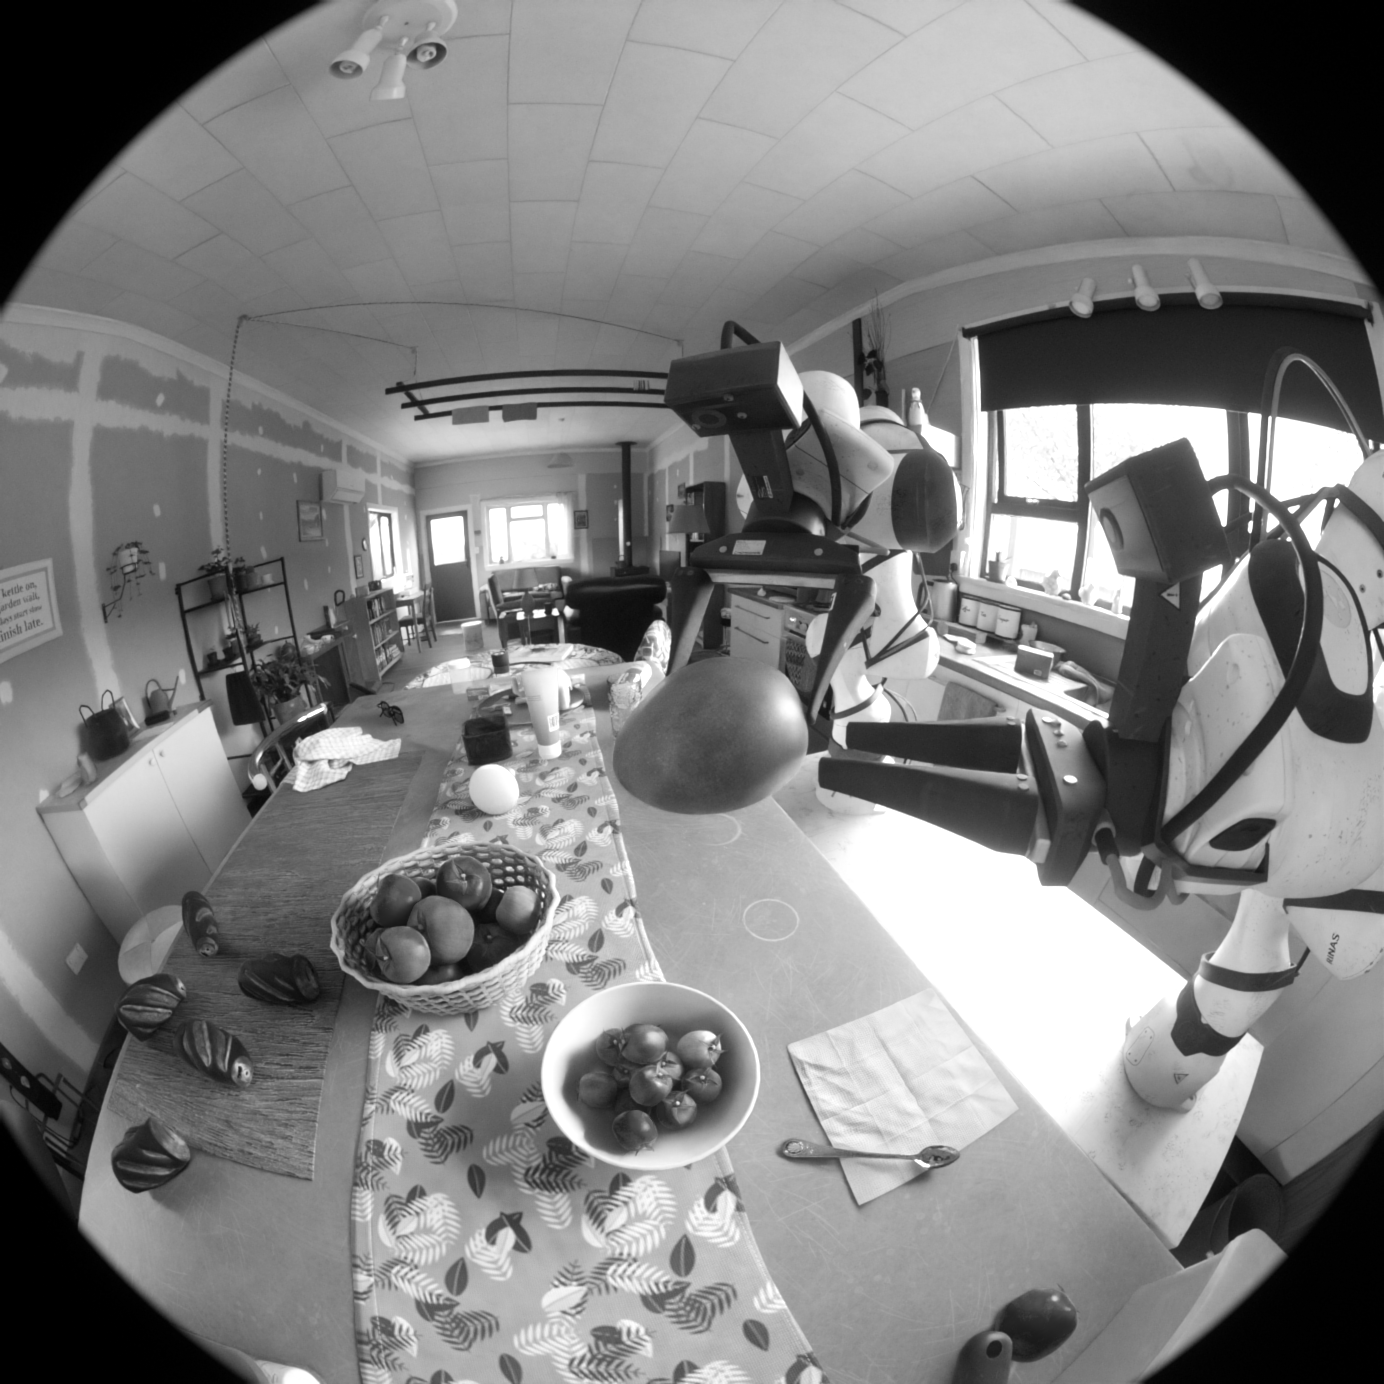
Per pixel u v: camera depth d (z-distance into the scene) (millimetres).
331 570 3383
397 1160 177
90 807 514
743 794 218
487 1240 138
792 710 236
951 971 494
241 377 1380
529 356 2710
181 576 1323
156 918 669
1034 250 813
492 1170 194
